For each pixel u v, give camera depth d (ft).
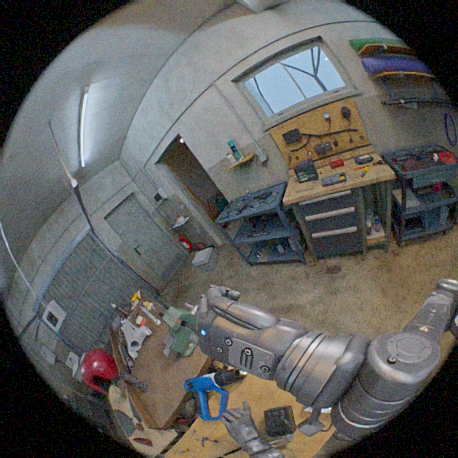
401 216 2.485
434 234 2.026
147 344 2.312
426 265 1.906
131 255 8.589
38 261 3.125
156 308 3.276
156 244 10.610
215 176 6.335
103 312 6.075
